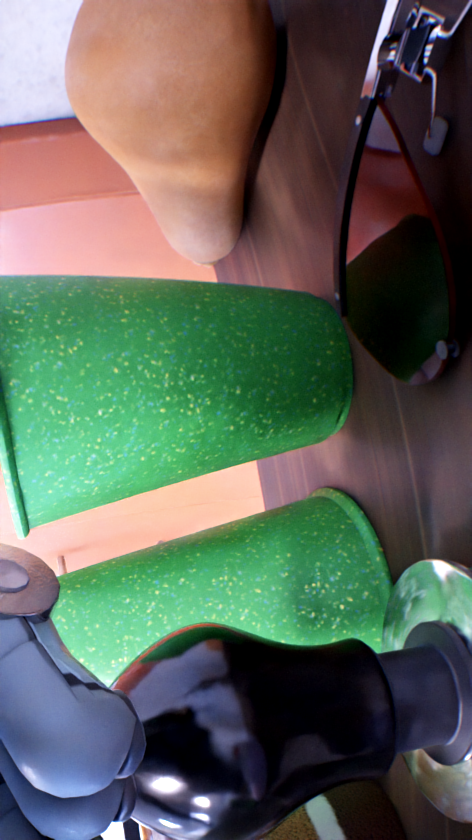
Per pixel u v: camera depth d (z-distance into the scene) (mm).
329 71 135
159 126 160
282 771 127
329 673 136
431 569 145
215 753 125
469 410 131
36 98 258
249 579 195
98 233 434
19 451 170
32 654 84
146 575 203
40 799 93
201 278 489
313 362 175
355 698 134
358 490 196
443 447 145
